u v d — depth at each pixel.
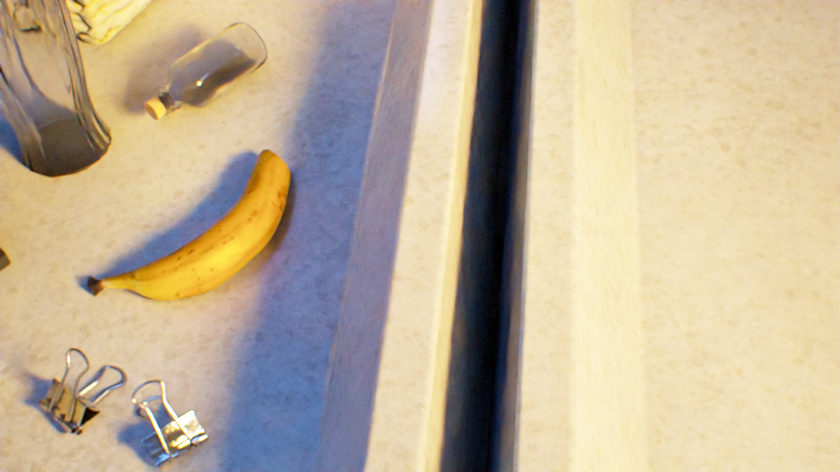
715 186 0.729
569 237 0.605
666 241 0.701
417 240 0.611
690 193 0.726
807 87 0.785
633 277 0.677
